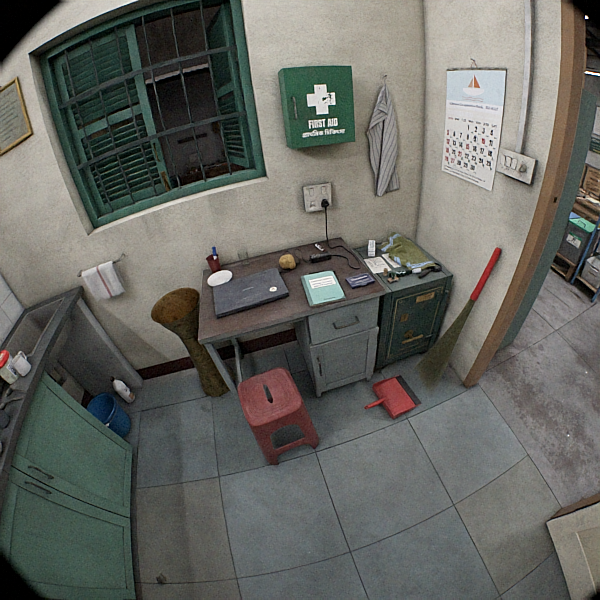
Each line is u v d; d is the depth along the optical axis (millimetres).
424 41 905
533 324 1838
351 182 1351
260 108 994
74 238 1035
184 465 1302
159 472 1259
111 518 842
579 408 1225
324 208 1368
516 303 1066
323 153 1212
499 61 630
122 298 1342
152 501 1121
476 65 737
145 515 1053
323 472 1260
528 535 800
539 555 700
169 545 945
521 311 1467
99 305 1309
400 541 946
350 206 1441
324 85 902
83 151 903
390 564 869
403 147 1288
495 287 1131
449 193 1256
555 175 653
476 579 721
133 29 635
